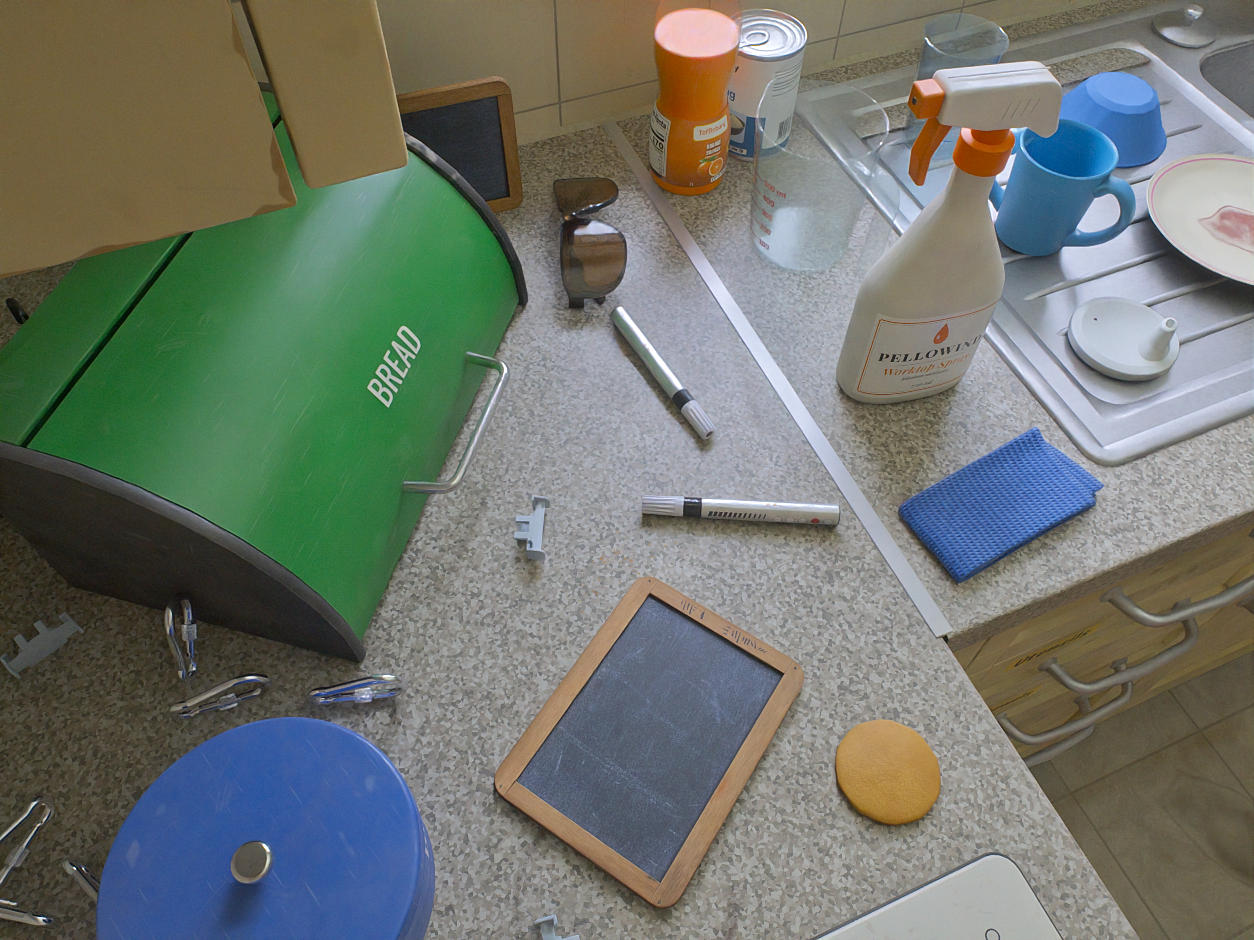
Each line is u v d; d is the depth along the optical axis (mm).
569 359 778
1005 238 861
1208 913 1369
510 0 820
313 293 617
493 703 612
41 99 134
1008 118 566
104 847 558
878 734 598
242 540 541
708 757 591
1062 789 1464
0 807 570
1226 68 1072
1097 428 745
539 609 650
